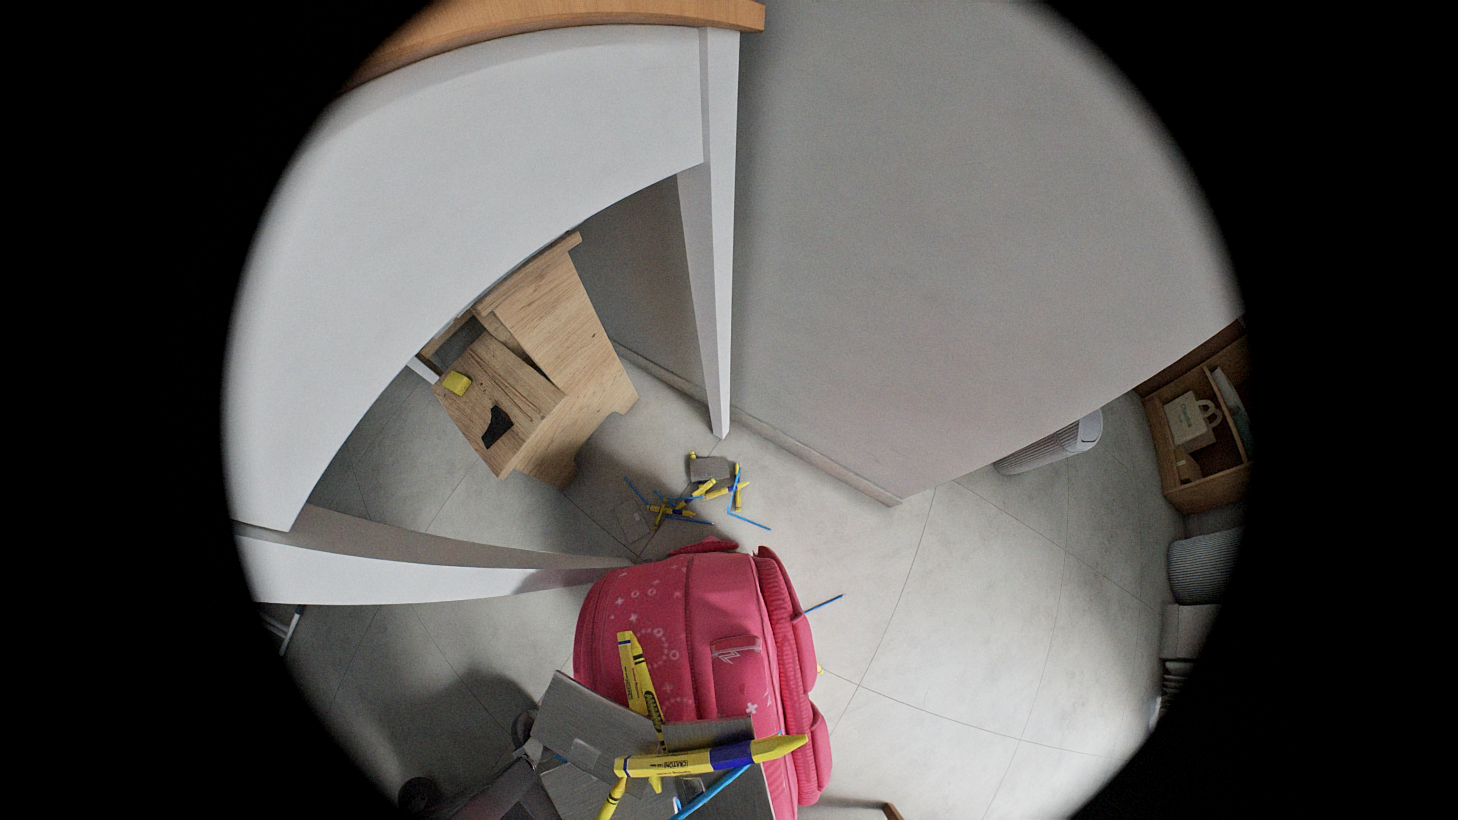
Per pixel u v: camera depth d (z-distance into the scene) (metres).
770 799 0.096
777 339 0.433
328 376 0.058
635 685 0.152
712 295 0.330
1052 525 0.626
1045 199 0.122
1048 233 0.137
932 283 0.235
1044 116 0.084
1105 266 0.119
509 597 0.525
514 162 0.089
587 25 0.065
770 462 0.717
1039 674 0.428
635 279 0.499
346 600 0.073
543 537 0.602
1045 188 0.117
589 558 0.416
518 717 0.346
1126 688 0.327
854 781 0.361
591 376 0.575
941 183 0.163
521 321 0.366
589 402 0.609
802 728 0.163
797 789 0.136
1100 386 0.179
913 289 0.252
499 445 0.450
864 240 0.242
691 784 0.100
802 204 0.245
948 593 0.562
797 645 0.198
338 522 0.081
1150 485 0.671
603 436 0.734
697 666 0.174
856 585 0.582
